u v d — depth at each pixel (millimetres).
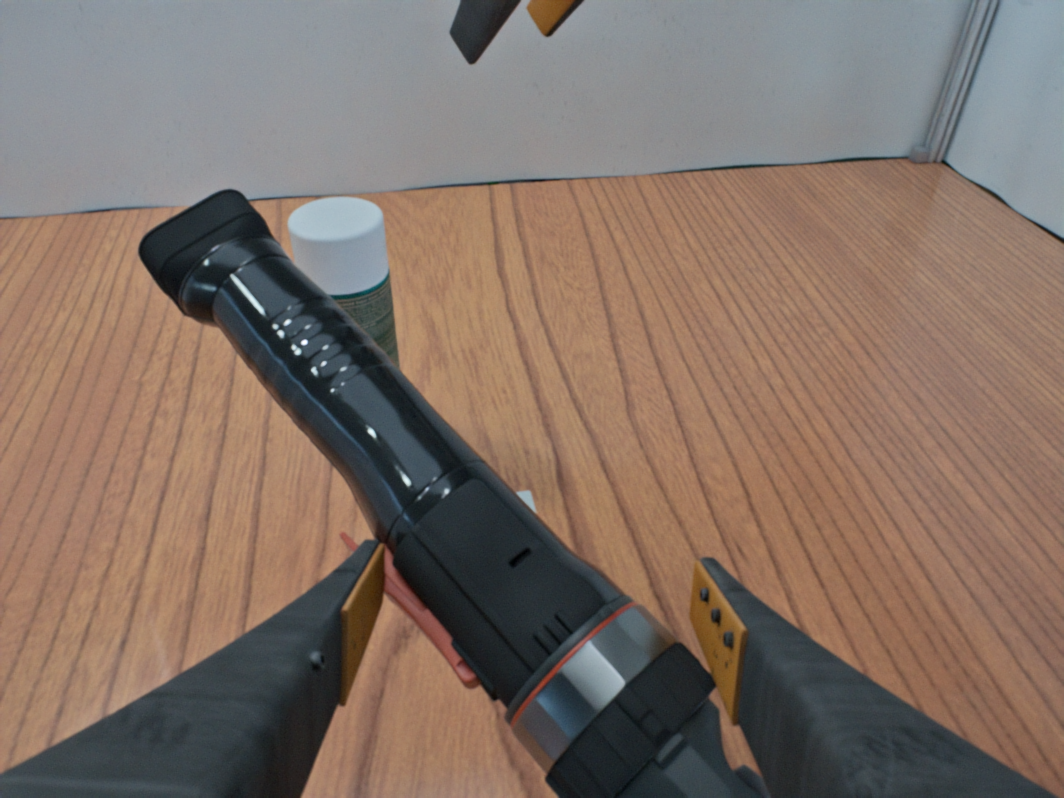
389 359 196
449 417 631
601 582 158
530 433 618
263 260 206
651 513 553
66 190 891
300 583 501
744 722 129
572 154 983
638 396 656
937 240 884
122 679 446
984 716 436
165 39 813
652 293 785
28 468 578
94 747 85
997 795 85
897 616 488
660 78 940
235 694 98
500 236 875
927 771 89
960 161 1035
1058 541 537
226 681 101
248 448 599
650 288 792
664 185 989
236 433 612
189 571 507
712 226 902
